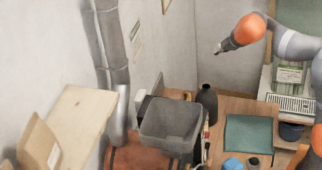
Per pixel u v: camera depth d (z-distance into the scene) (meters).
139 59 2.054
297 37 1.703
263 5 2.864
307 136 3.074
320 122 1.804
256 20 1.798
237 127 2.242
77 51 1.418
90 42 1.505
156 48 2.299
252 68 3.297
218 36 3.174
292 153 3.103
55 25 1.250
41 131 1.045
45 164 1.039
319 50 1.662
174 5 2.524
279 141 3.067
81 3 1.389
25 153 1.001
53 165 1.078
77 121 1.251
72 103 1.308
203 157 1.921
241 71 3.352
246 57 3.237
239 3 2.913
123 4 1.749
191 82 3.335
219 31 3.138
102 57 1.628
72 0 1.326
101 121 1.244
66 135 1.215
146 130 1.564
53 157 1.077
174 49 2.676
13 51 1.061
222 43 2.043
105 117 1.255
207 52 3.317
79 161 1.143
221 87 3.541
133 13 1.880
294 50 1.699
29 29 1.117
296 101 2.835
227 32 3.123
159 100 1.608
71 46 1.371
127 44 1.867
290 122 2.837
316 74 1.615
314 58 1.641
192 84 3.384
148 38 2.140
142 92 2.093
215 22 3.091
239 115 2.301
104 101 1.303
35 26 1.144
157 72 2.385
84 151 1.167
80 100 1.315
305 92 2.913
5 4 0.993
